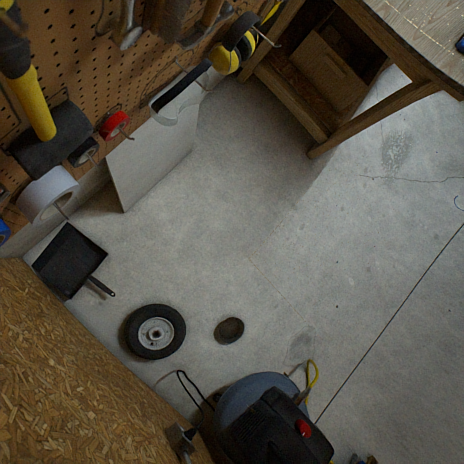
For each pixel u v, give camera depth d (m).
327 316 1.443
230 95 1.731
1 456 0.342
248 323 1.446
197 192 1.605
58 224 1.527
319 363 1.381
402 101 0.970
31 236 1.290
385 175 1.637
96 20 0.392
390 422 1.325
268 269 1.513
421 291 1.473
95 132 0.741
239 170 1.634
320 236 1.552
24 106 0.356
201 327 1.444
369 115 1.146
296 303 1.466
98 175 1.301
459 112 1.751
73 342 1.071
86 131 0.476
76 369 0.852
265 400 1.105
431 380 1.374
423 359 1.393
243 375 1.374
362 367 1.375
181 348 1.418
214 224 1.568
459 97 0.804
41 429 0.448
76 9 0.346
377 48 1.449
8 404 0.441
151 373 1.384
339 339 1.410
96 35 0.420
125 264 1.518
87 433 0.550
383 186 1.621
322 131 1.484
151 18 0.494
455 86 0.794
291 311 1.456
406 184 1.625
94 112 0.640
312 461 0.958
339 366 1.376
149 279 1.502
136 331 1.375
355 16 0.958
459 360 1.400
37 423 0.455
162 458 0.724
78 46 0.411
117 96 0.664
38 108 0.370
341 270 1.504
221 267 1.518
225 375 1.377
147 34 0.531
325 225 1.567
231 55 0.851
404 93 0.964
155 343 1.379
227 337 1.427
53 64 0.403
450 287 1.482
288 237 1.553
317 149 1.553
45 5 0.306
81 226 1.558
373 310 1.446
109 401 0.810
